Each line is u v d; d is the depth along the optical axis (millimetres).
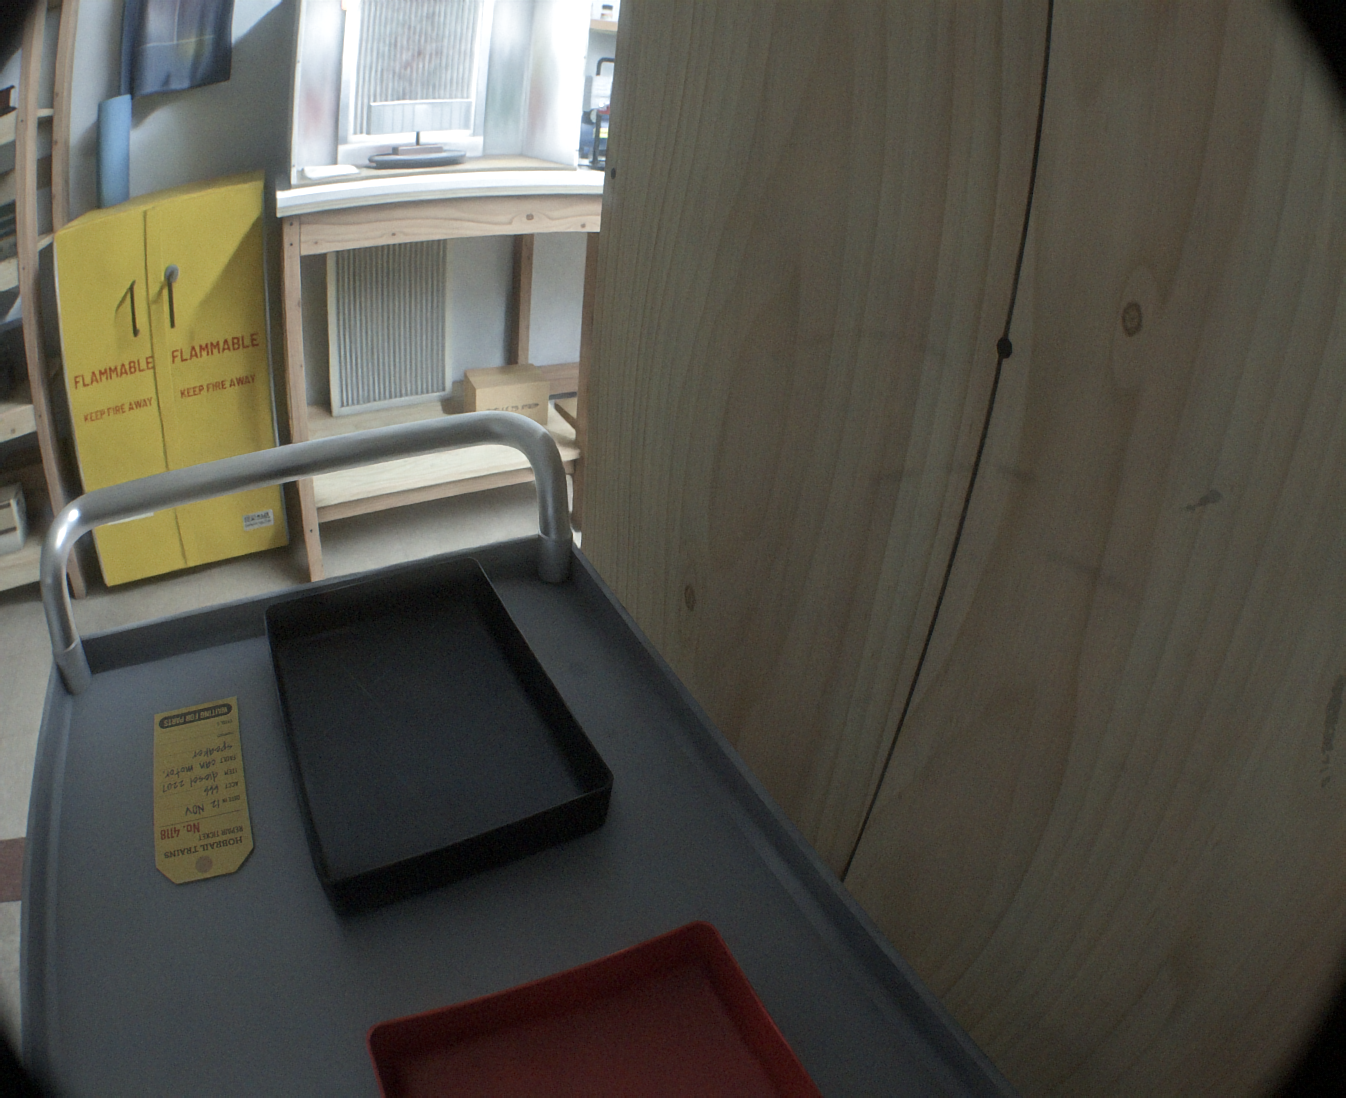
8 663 1249
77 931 226
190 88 1448
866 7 272
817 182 328
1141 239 193
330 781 346
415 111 1540
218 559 1702
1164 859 210
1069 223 218
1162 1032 202
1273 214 144
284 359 1981
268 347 1557
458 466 1874
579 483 2058
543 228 1635
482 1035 248
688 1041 261
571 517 2147
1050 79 206
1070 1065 247
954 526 295
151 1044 200
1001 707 283
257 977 247
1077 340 226
